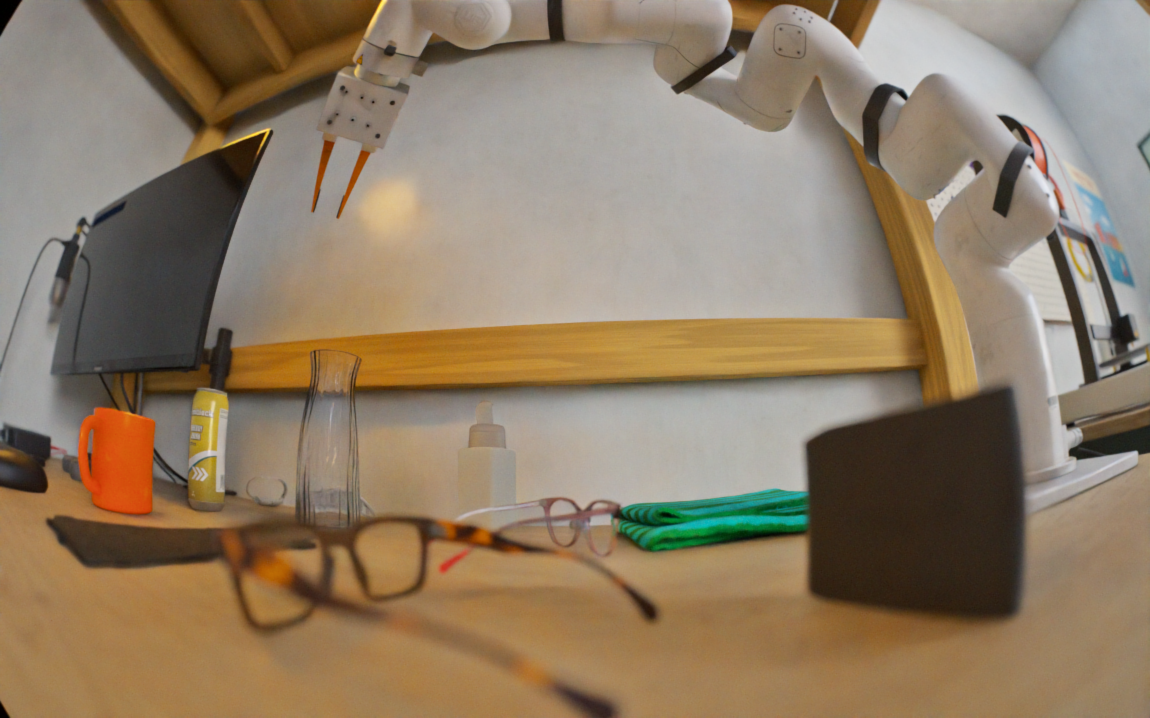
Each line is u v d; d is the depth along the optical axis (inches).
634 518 17.67
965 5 36.90
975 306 12.08
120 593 3.17
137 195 16.20
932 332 23.92
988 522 3.75
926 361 24.60
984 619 3.34
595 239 29.25
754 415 25.95
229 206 15.70
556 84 33.63
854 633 4.62
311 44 31.67
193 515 12.26
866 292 27.77
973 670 2.42
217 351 24.80
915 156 12.39
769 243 28.87
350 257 29.85
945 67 36.60
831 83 13.97
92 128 15.52
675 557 12.68
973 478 4.13
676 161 30.85
